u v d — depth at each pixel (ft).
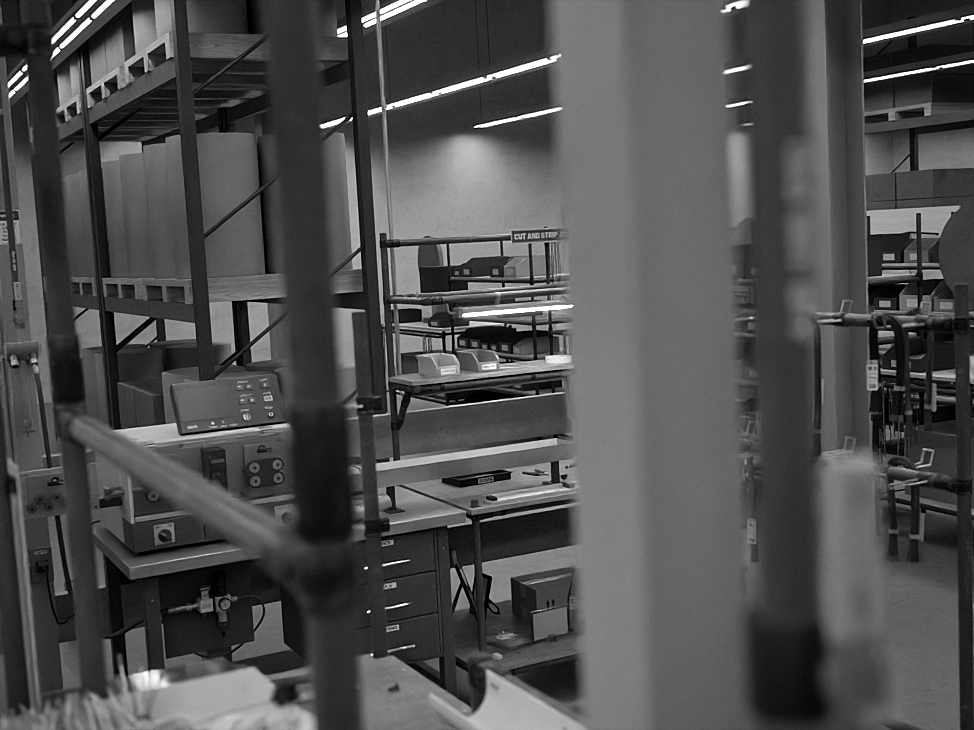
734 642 1.579
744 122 1.342
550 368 16.517
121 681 14.737
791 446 1.347
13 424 13.558
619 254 1.487
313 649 2.196
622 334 1.498
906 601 18.595
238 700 4.484
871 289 31.143
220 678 4.725
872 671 1.314
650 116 1.465
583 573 1.631
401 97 45.824
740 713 1.592
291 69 2.080
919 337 23.648
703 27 1.492
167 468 3.158
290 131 2.091
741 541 1.573
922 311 8.950
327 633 2.182
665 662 1.530
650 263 1.479
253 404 14.139
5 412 13.581
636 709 1.550
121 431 14.268
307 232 2.110
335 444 2.148
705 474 1.539
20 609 5.234
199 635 13.544
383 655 7.688
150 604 12.808
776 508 1.359
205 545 13.283
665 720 1.536
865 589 1.302
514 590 16.677
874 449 22.370
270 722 3.558
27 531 13.667
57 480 12.648
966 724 8.478
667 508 1.515
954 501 21.268
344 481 2.166
